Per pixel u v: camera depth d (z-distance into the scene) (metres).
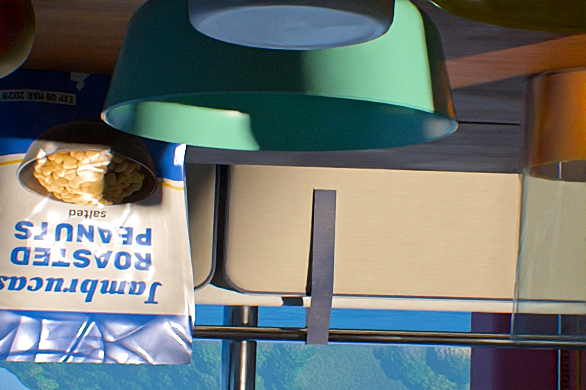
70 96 0.748
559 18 0.284
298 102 0.614
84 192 0.736
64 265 0.736
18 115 0.736
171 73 0.490
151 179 0.757
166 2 0.508
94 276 0.742
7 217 0.728
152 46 0.503
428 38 0.518
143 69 0.502
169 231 0.762
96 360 0.747
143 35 0.511
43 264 0.731
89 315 0.747
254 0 0.261
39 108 0.737
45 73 0.745
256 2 0.261
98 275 0.743
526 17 0.283
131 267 0.749
